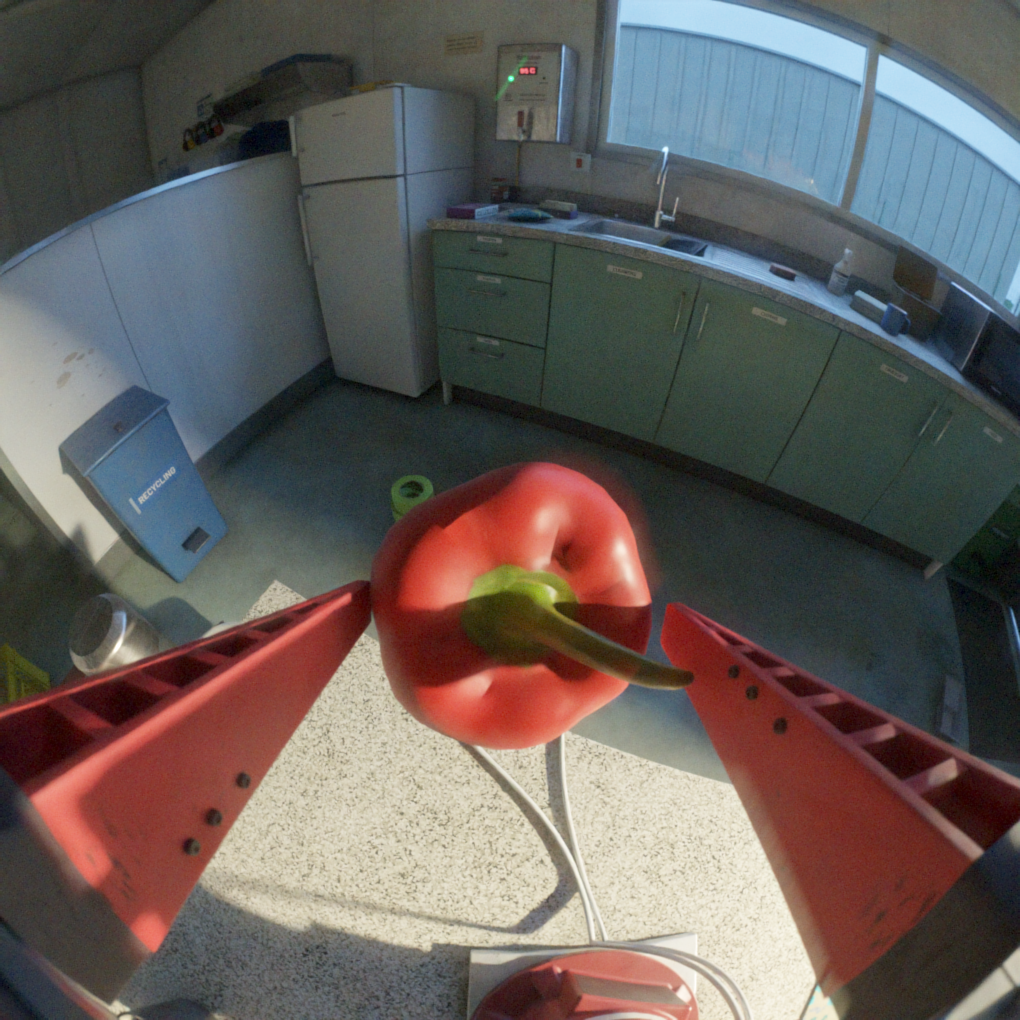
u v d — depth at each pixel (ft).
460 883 0.919
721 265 3.584
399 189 4.166
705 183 4.208
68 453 2.778
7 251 4.104
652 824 1.041
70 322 2.636
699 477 5.671
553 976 0.651
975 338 2.529
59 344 2.604
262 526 4.849
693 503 5.349
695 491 5.506
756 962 0.631
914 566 4.584
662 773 1.159
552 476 0.355
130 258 3.008
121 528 4.121
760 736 0.180
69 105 3.172
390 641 0.321
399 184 4.119
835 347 3.411
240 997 0.492
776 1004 0.479
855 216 3.453
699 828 1.015
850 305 3.511
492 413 6.516
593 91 3.832
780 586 4.452
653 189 4.593
